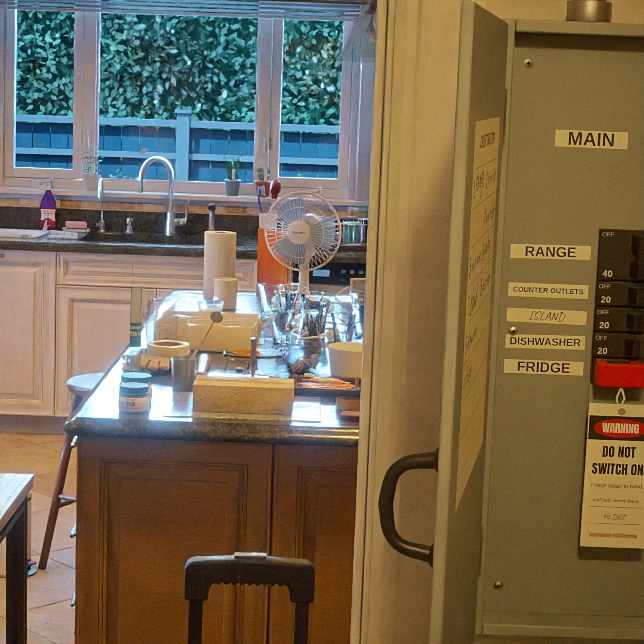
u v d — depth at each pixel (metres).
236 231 7.634
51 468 6.633
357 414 3.563
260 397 3.572
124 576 3.560
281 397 3.571
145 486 3.526
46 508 6.022
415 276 1.579
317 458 3.512
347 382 3.914
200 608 2.218
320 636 3.575
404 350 1.593
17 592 3.453
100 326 7.103
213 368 4.134
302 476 3.520
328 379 3.909
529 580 1.565
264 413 3.578
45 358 7.130
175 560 3.552
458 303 1.123
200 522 3.537
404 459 1.171
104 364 7.130
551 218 1.508
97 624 3.577
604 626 1.538
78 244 7.029
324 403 3.739
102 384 3.866
